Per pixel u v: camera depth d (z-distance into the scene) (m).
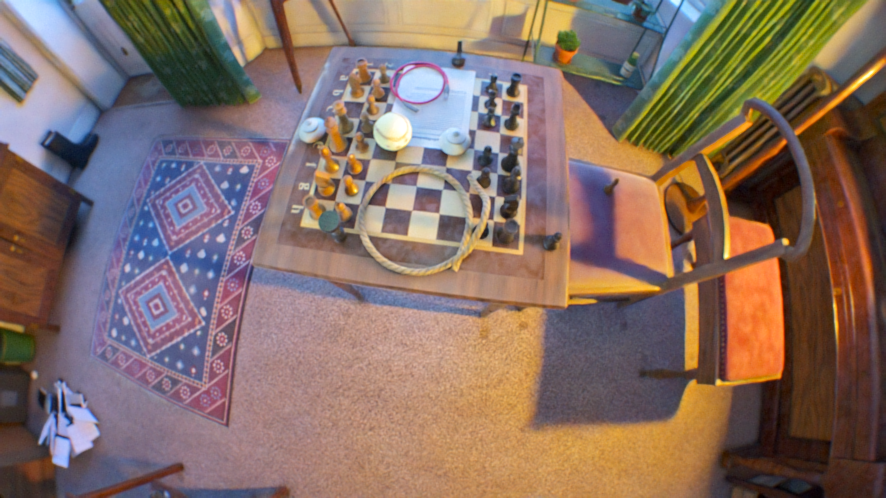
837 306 0.651
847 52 0.615
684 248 1.387
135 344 1.144
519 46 1.631
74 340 1.107
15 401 0.812
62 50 1.053
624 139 1.571
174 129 1.546
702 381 0.803
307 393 1.154
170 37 1.037
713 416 1.121
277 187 0.648
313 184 0.651
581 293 0.881
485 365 1.215
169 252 1.302
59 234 1.112
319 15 1.528
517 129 0.706
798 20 0.581
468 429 1.134
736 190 1.411
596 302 1.139
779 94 0.897
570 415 1.151
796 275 1.061
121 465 0.927
